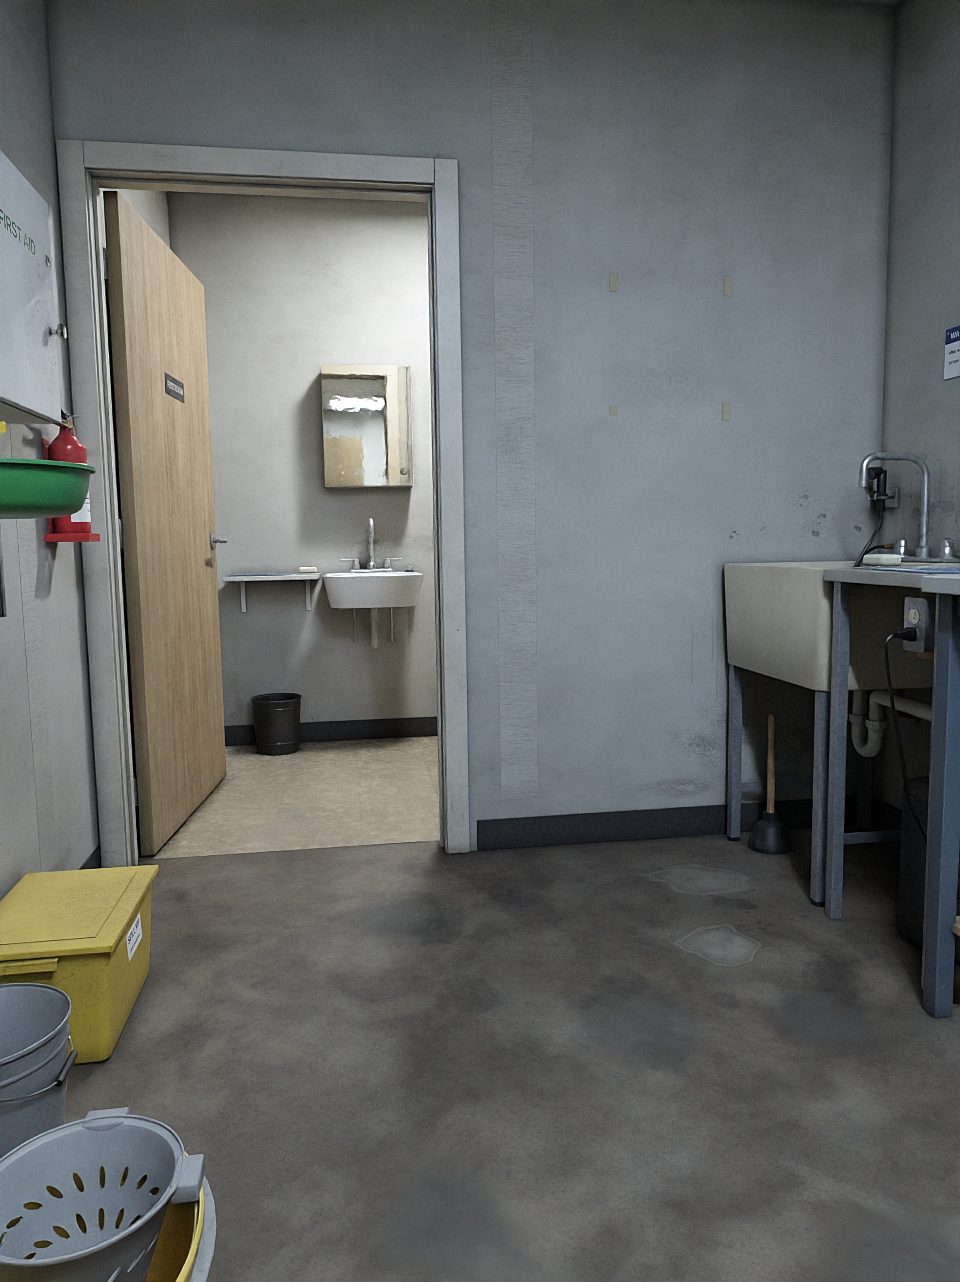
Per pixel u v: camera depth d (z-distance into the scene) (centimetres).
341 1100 154.8
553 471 270.4
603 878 254.4
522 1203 130.1
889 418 281.4
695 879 252.6
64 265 242.4
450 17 252.5
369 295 419.1
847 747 295.2
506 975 198.5
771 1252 120.5
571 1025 177.6
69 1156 104.1
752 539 282.6
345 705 437.3
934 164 256.7
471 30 253.7
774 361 277.7
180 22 241.9
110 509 255.1
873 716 251.9
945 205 252.6
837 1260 119.0
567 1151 141.0
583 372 268.8
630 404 272.0
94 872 199.3
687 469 276.9
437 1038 173.7
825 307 278.4
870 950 207.7
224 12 243.3
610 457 272.7
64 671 234.0
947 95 250.4
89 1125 105.5
